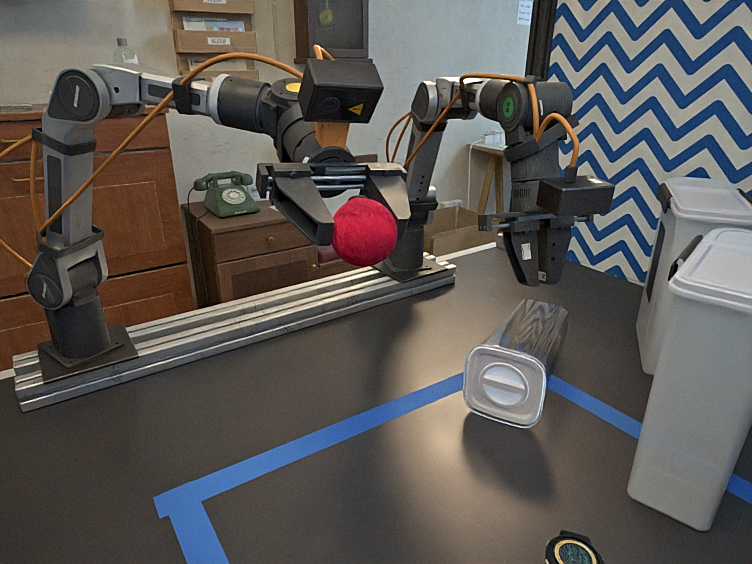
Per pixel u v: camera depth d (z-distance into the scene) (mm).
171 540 545
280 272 2024
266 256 1971
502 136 2853
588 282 1174
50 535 550
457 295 1108
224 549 535
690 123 1003
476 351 712
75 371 755
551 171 618
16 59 1681
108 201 1688
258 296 1007
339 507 586
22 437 692
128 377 810
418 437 694
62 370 757
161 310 1909
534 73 1221
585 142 1195
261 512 579
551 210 562
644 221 1121
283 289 1037
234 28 1984
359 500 595
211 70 1989
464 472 636
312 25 2043
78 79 587
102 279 794
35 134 647
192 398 772
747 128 927
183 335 866
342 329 969
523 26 2793
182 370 841
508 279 1189
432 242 2833
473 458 658
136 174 1710
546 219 643
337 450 671
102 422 721
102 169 645
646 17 1026
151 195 1755
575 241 1276
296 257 2044
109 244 1734
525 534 553
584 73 1160
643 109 1070
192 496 599
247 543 542
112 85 602
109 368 788
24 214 1574
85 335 771
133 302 1843
